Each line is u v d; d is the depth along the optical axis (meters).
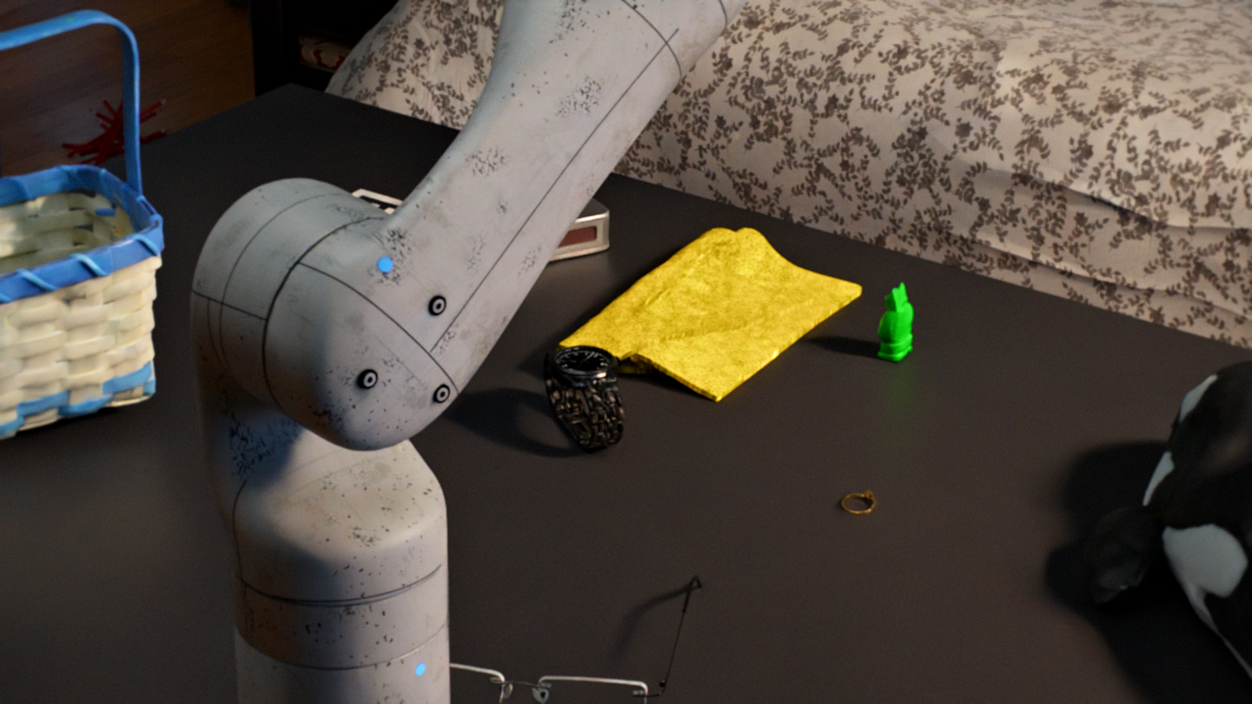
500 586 1.442
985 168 2.071
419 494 1.120
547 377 1.623
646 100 1.090
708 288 1.745
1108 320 1.752
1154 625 1.415
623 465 1.566
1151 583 1.454
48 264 1.515
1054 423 1.620
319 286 1.030
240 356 1.062
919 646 1.394
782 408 1.633
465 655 1.381
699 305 1.723
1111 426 1.618
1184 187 1.991
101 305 1.548
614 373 1.572
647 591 1.440
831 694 1.353
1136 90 2.041
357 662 1.111
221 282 1.065
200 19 4.561
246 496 1.102
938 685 1.361
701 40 1.099
